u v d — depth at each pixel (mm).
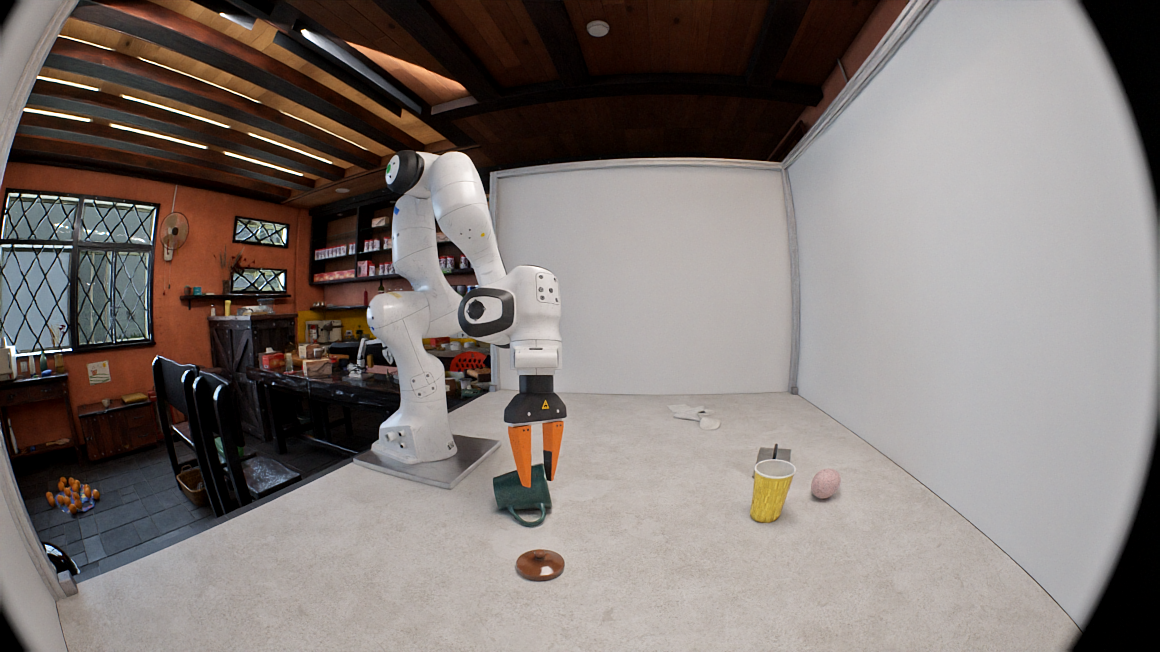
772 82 1554
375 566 407
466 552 476
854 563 299
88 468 879
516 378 1610
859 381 762
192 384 1153
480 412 1267
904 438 505
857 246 767
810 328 1150
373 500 605
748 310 1345
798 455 713
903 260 544
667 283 1429
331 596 317
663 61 1669
